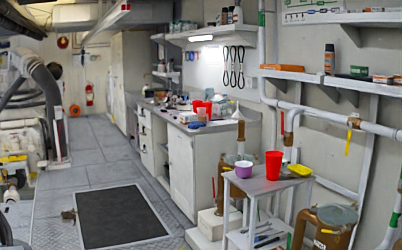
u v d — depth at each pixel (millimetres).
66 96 6819
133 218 2536
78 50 6725
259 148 2423
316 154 1853
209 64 3062
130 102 4385
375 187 1421
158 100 3108
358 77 1286
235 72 2633
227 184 1553
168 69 4014
